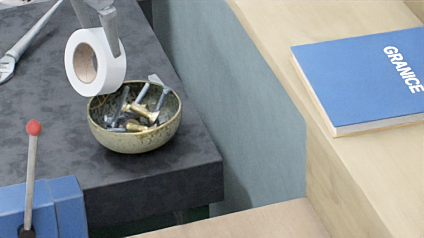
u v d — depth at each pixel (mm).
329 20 1385
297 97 1269
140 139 1992
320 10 1404
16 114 2162
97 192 1994
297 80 1288
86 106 2175
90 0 1882
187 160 2036
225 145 2552
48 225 1659
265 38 1358
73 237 1690
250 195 2436
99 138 2017
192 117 2136
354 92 1237
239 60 2307
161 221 2435
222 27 2378
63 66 2284
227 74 2415
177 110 2078
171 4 2773
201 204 2075
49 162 2044
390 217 1102
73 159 2049
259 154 2307
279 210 1923
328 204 1844
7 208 1634
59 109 2170
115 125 2071
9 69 2259
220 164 2039
